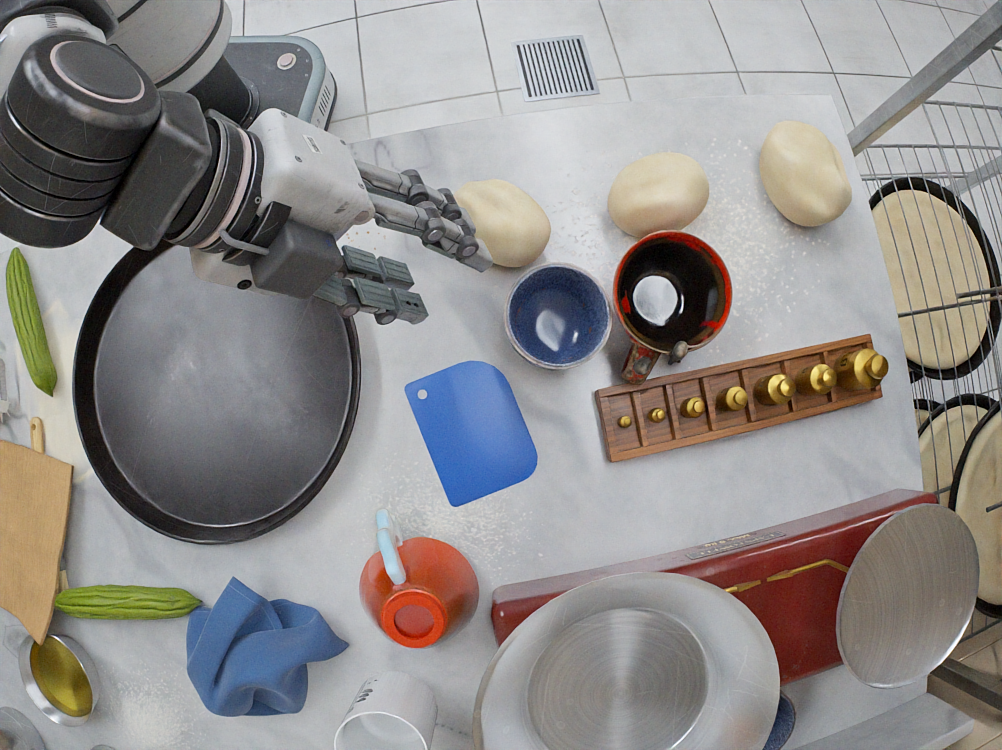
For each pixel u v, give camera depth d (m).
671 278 0.571
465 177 0.593
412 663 0.558
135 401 0.577
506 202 0.526
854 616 0.418
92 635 0.559
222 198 0.255
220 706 0.492
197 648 0.503
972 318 0.792
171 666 0.557
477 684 0.557
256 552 0.567
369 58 1.547
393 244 0.588
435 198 0.379
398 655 0.559
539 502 0.570
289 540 0.568
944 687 0.592
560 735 0.413
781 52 1.550
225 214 0.263
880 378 0.508
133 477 0.571
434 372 0.579
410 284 0.444
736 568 0.478
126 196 0.235
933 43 1.563
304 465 0.572
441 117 1.531
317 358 0.579
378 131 1.529
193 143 0.230
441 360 0.580
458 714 0.554
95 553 0.566
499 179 0.592
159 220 0.247
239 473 0.571
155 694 0.554
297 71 1.334
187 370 0.579
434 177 0.593
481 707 0.371
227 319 0.582
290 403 0.576
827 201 0.529
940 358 0.784
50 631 0.558
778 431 0.574
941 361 0.783
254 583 0.564
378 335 0.582
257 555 0.566
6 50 0.178
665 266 0.568
